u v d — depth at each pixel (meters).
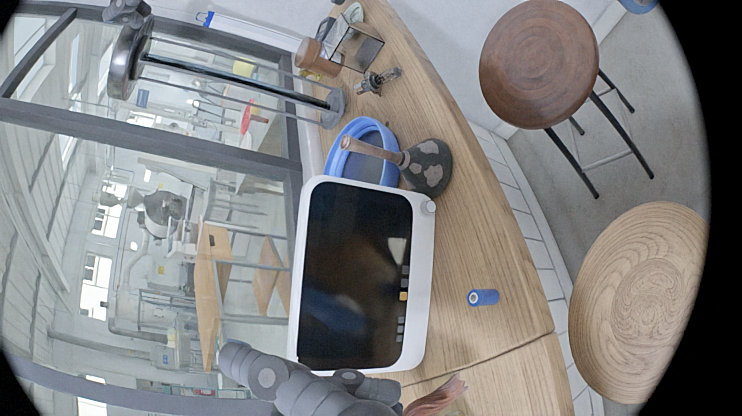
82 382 0.273
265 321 1.743
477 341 0.304
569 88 0.506
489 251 0.321
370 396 0.173
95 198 5.485
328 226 0.342
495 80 0.680
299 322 0.312
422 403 0.250
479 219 0.341
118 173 7.725
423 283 0.376
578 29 0.480
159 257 6.863
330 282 0.332
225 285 2.227
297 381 0.130
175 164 4.858
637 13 0.248
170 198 6.355
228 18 0.767
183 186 8.645
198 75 0.498
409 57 0.503
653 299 0.304
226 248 2.269
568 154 0.780
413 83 0.484
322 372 0.313
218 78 0.514
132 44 0.401
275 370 0.137
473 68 1.123
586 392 0.712
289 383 0.130
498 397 0.259
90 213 6.617
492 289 0.299
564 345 0.786
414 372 0.368
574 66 0.495
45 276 3.134
